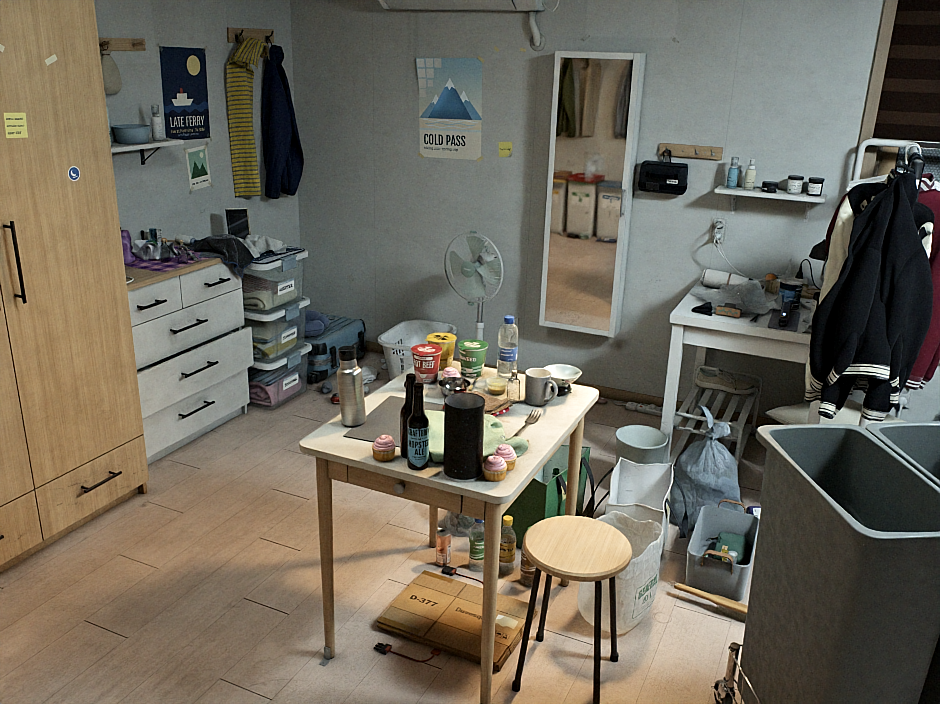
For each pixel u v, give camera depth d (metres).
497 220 4.442
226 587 2.850
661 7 3.784
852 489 2.102
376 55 4.458
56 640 2.580
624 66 3.810
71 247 2.870
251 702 2.361
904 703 1.815
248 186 4.451
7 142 2.593
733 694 2.338
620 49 3.914
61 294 2.865
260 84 4.482
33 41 2.614
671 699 2.413
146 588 2.834
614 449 3.901
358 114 4.610
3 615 2.684
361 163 4.694
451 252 4.236
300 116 4.774
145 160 3.837
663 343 4.251
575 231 4.145
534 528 2.410
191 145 4.105
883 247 2.788
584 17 3.941
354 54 4.511
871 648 1.744
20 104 2.610
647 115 3.951
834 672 1.784
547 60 4.076
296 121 4.795
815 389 2.974
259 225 4.673
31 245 2.729
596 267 4.154
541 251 4.387
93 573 2.905
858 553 1.678
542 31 4.044
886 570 1.672
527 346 4.589
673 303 4.167
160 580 2.877
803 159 3.719
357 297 4.979
